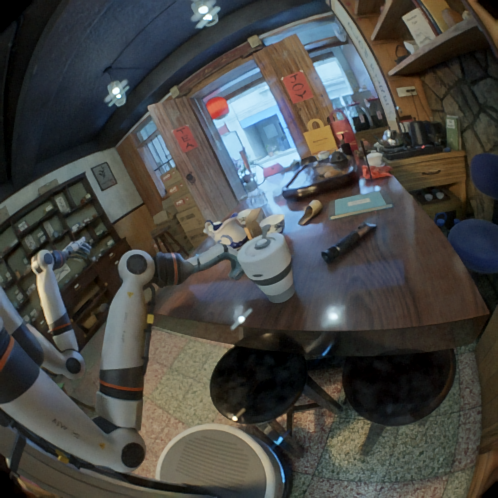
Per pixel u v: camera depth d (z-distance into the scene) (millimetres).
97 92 1567
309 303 371
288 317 364
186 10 946
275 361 542
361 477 379
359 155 1126
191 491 360
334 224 579
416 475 251
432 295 248
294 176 1090
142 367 263
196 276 666
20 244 1586
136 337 270
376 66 996
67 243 2373
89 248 644
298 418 753
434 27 202
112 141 2889
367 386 364
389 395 318
